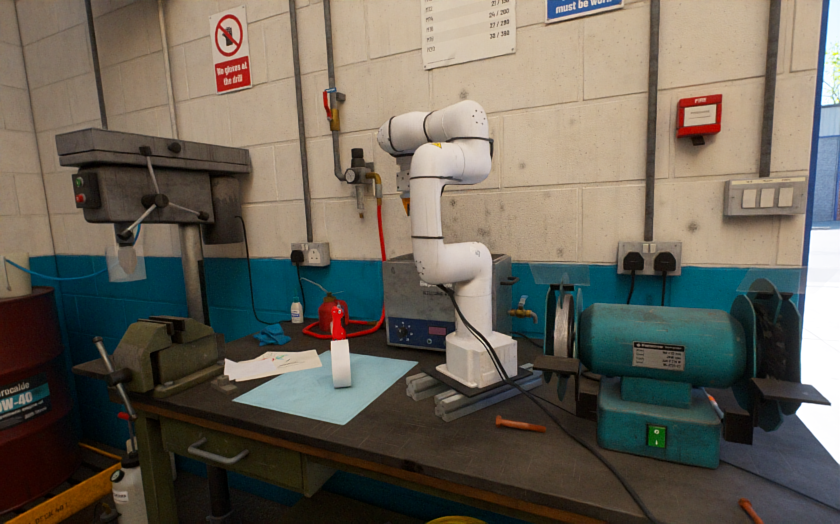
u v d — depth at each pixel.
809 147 0.952
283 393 0.931
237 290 1.791
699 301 1.084
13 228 2.198
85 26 1.979
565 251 1.205
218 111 1.694
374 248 1.475
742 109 0.993
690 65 1.023
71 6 1.998
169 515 1.079
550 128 1.177
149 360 0.919
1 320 1.670
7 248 2.177
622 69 1.084
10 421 1.700
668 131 1.061
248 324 1.791
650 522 0.526
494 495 0.613
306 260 1.549
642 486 0.583
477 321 0.850
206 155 1.446
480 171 0.820
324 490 1.645
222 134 1.703
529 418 0.781
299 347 1.249
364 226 1.479
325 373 1.037
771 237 1.005
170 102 1.763
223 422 0.847
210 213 1.498
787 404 0.593
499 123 1.237
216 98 1.689
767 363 0.569
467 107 0.805
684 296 1.096
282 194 1.614
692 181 1.057
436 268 0.781
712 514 0.527
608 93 1.105
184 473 2.116
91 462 2.041
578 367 0.637
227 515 1.612
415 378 0.891
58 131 2.184
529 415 0.792
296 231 1.611
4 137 2.159
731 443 0.676
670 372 0.633
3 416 1.682
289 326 1.486
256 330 1.776
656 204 1.094
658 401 0.660
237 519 1.669
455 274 0.806
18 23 2.208
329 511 1.529
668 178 1.077
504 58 1.203
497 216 1.275
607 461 0.630
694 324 0.625
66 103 2.121
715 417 0.617
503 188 1.259
